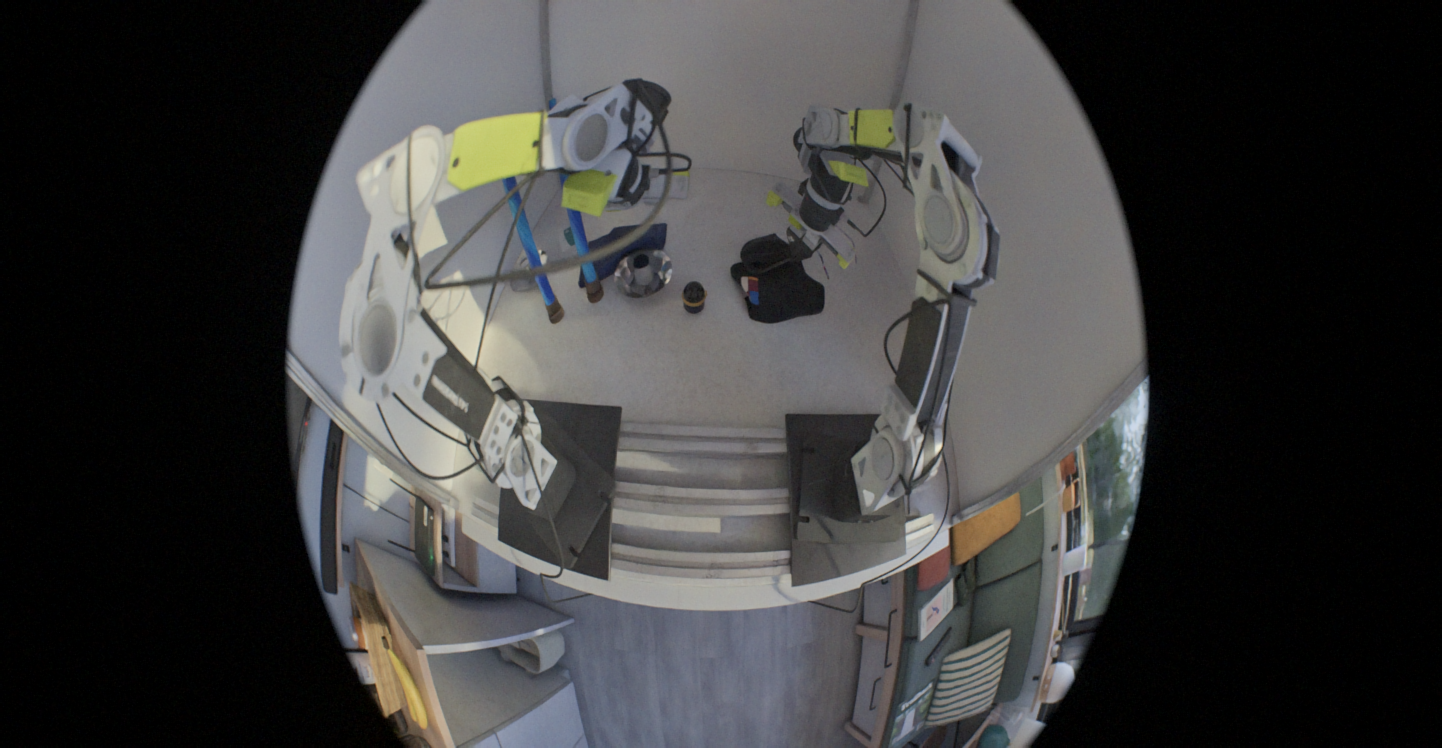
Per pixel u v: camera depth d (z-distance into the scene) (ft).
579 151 0.483
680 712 2.313
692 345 1.573
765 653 2.827
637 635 2.838
